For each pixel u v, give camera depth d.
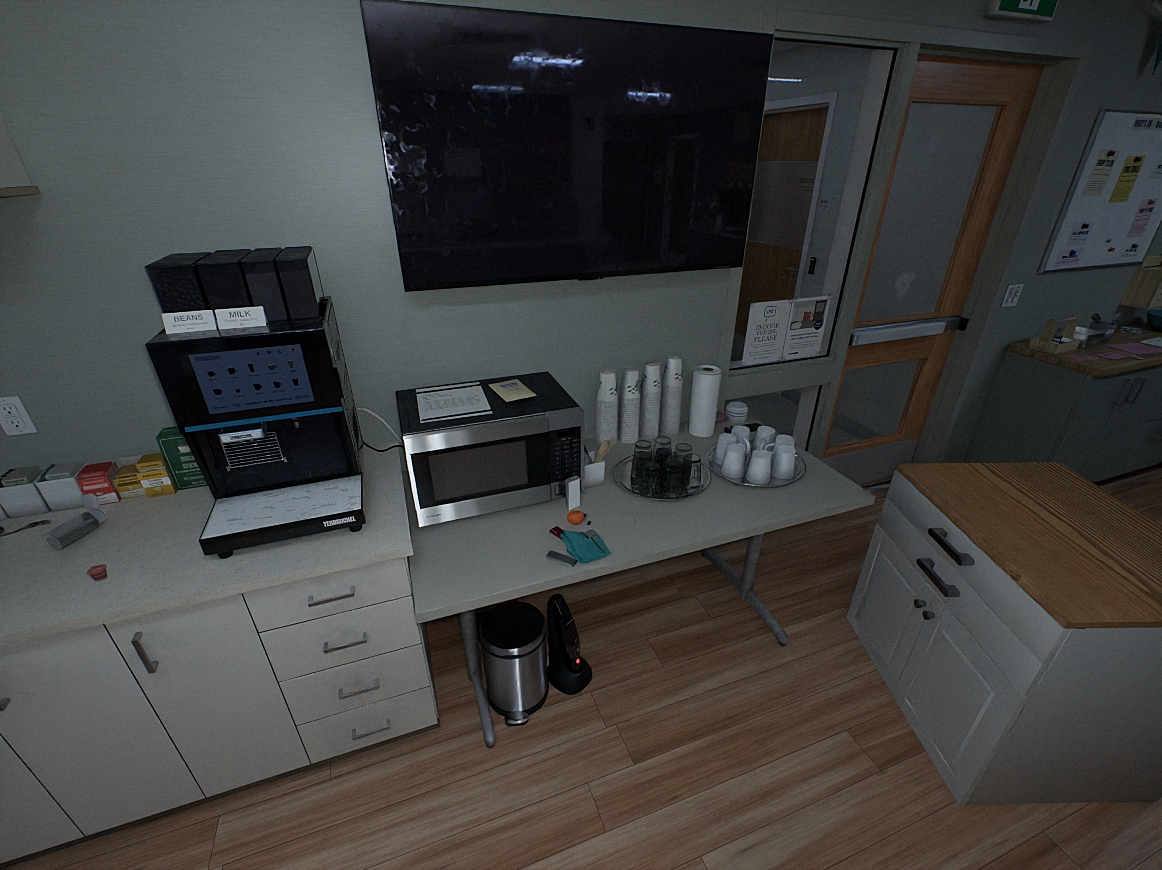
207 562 1.344
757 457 1.841
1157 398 2.918
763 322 2.300
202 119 1.359
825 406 2.613
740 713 1.911
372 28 1.321
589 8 1.548
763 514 1.711
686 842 1.547
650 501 1.778
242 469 1.445
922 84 2.166
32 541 1.420
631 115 1.623
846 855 1.517
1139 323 3.290
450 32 1.379
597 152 1.636
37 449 1.547
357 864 1.500
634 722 1.881
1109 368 2.568
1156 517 2.960
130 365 1.537
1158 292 2.978
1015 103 2.370
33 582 1.280
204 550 1.310
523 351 1.944
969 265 2.714
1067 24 2.147
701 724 1.873
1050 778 1.573
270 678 1.454
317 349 1.311
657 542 1.586
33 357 1.451
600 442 2.124
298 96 1.405
